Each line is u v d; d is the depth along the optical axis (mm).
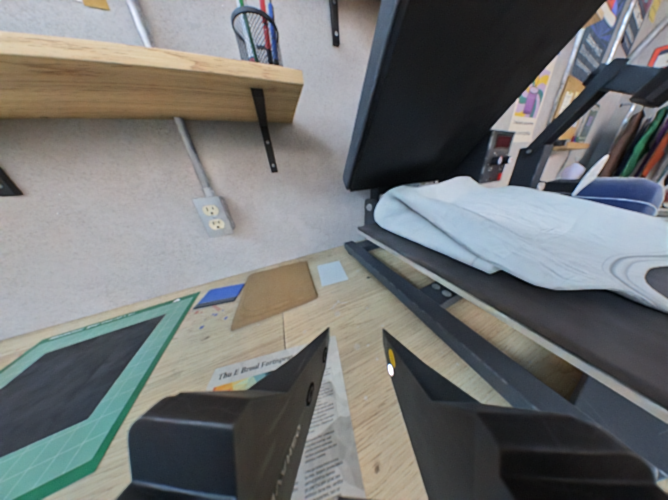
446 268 199
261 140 409
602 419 138
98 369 250
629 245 193
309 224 551
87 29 248
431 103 257
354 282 412
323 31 384
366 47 436
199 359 257
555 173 1429
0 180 253
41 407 206
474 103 290
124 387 224
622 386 90
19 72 161
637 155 1318
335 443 163
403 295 309
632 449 121
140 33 262
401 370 70
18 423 190
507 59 239
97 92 213
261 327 306
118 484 146
